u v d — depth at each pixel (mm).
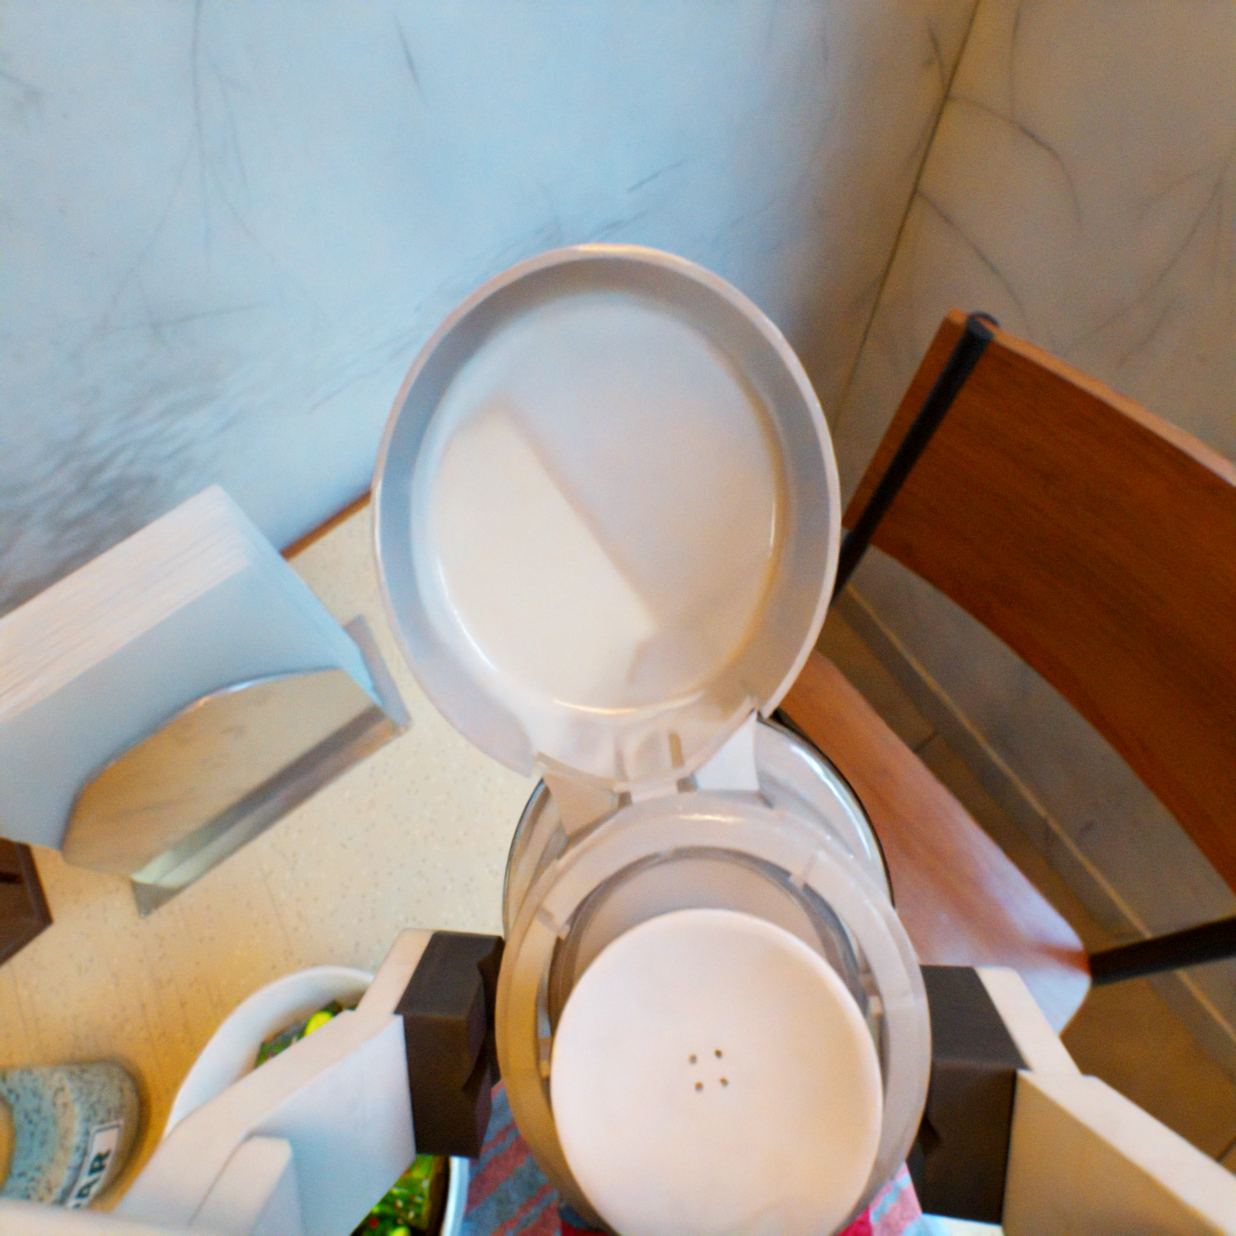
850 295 764
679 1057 69
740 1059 68
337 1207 78
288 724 373
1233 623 410
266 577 307
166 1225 53
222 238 345
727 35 442
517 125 398
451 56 352
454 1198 279
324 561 481
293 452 457
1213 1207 57
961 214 667
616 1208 67
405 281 422
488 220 428
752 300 657
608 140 441
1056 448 440
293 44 309
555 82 394
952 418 477
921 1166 77
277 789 415
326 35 314
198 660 310
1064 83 540
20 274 305
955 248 690
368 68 333
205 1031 379
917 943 626
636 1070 69
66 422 359
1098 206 561
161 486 416
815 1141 66
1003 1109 73
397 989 87
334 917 394
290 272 376
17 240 297
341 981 329
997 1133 74
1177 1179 60
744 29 447
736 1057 68
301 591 363
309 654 353
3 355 322
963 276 698
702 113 472
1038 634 520
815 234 647
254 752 373
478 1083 87
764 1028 67
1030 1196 72
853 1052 64
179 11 279
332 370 433
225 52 297
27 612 288
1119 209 549
